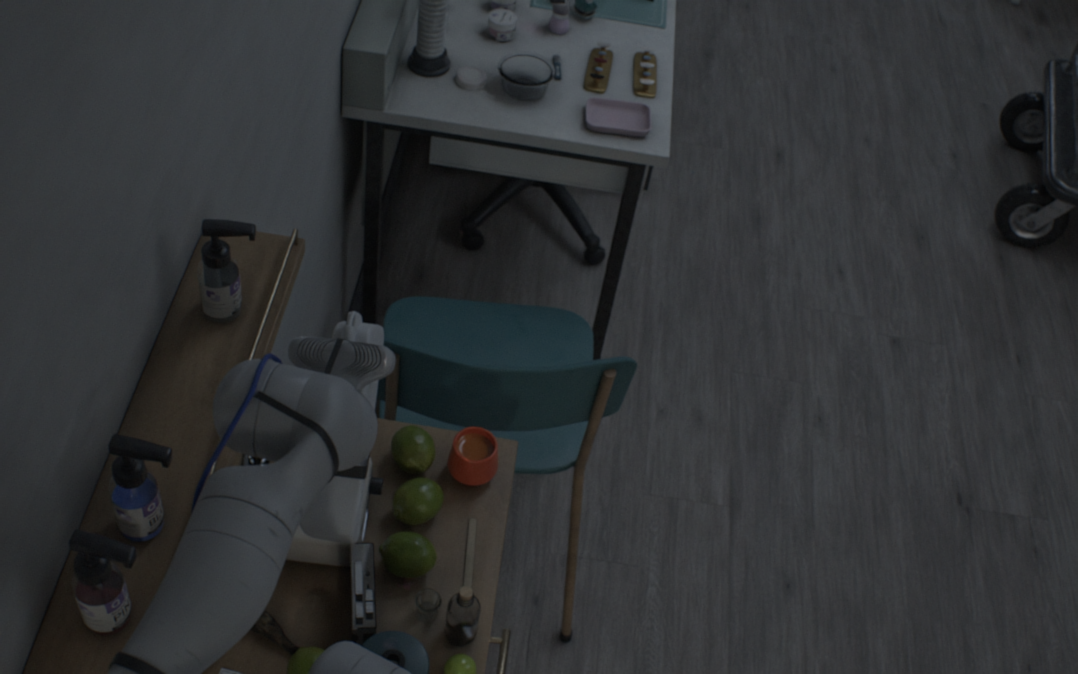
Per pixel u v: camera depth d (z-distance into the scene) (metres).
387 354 1.036
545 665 2.323
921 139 3.604
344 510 1.054
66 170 0.963
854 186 3.412
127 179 1.115
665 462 2.684
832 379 2.907
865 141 3.561
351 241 2.605
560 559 2.487
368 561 1.434
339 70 2.124
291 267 1.380
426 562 1.484
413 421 2.109
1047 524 2.682
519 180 3.074
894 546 2.599
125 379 1.205
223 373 1.266
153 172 1.189
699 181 3.344
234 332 1.306
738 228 3.232
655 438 2.726
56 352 1.004
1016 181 3.525
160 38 1.139
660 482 2.646
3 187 0.848
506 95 2.261
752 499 2.643
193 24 1.235
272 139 1.693
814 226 3.275
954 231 3.333
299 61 1.782
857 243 3.249
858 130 3.594
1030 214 3.239
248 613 0.775
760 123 3.557
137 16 1.065
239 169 1.535
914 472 2.742
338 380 0.872
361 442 1.002
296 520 0.825
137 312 1.211
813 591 2.500
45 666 1.025
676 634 2.399
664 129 2.246
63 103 0.932
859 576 2.537
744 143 3.483
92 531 1.121
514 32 2.374
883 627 2.459
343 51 2.103
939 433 2.830
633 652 2.362
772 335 2.982
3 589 0.956
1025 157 3.612
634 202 2.307
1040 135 3.577
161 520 1.120
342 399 0.859
